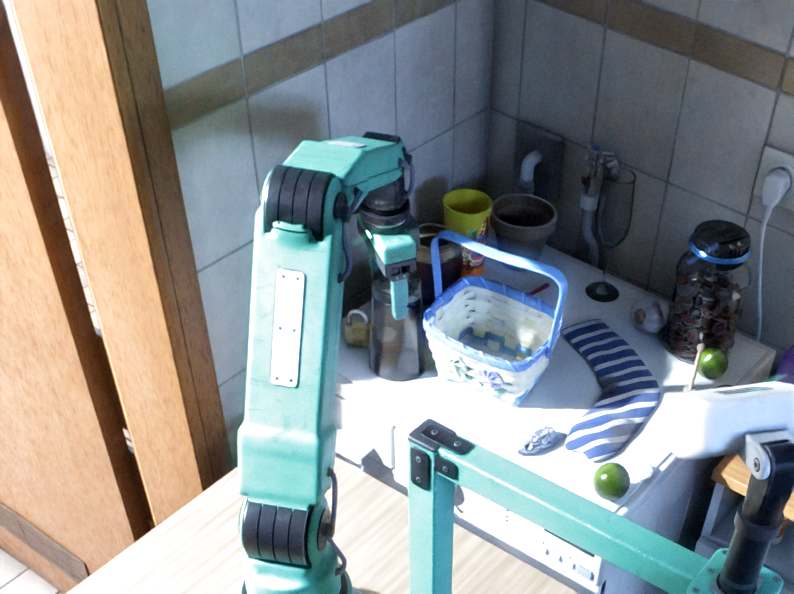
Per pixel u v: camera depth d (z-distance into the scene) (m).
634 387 1.668
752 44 1.556
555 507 0.868
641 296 1.846
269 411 1.130
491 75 1.841
